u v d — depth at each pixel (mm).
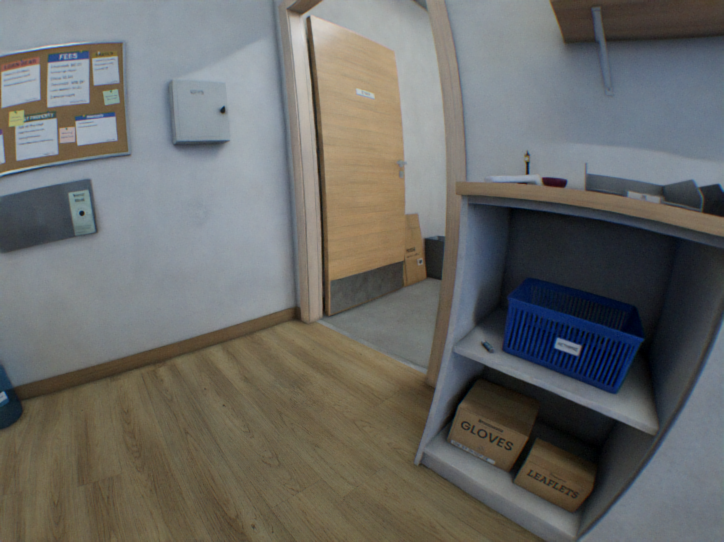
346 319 2017
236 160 1611
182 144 1432
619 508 233
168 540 652
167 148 1400
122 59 1131
